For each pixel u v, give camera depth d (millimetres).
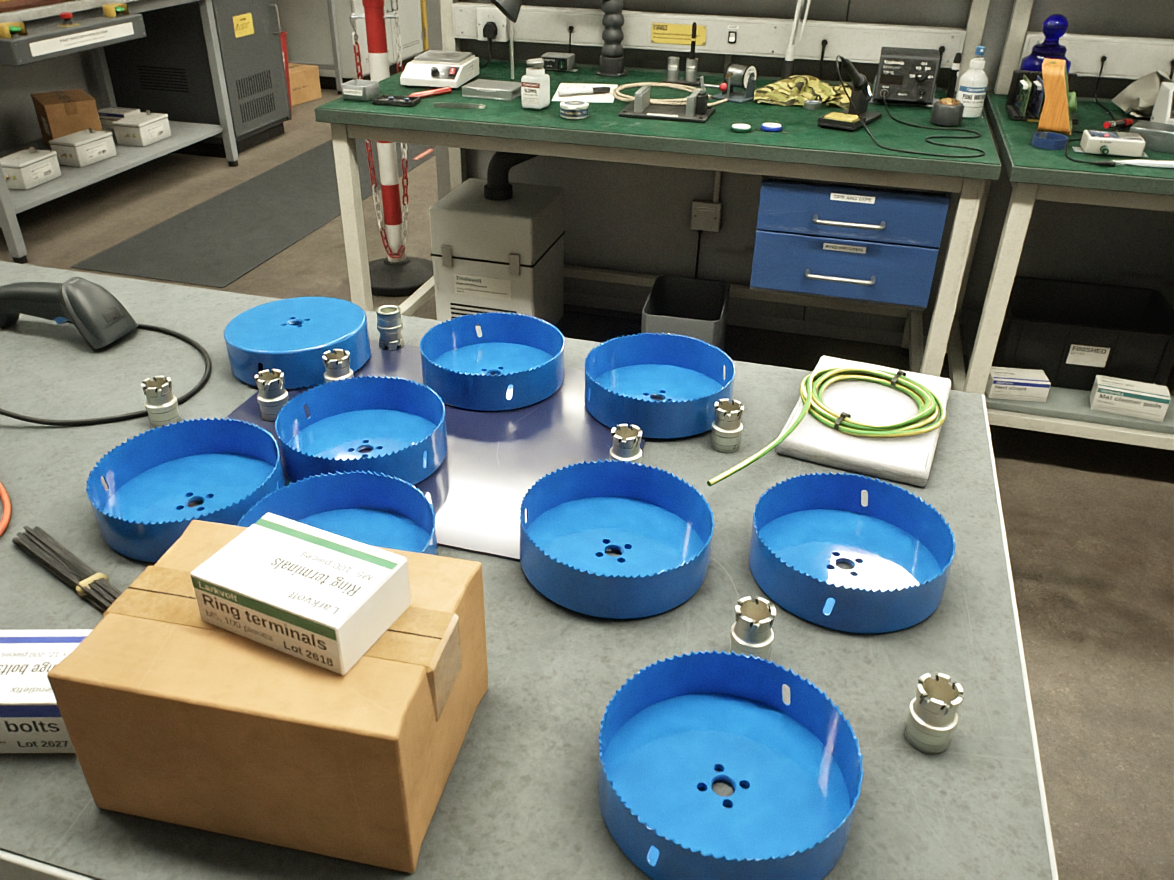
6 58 3080
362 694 500
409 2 6330
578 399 995
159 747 518
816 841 504
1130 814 1490
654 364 1052
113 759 534
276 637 520
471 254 2656
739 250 2907
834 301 2841
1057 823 1475
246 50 4544
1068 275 2678
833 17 2523
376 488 801
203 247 3562
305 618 500
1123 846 1442
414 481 851
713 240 2915
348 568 533
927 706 593
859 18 2507
